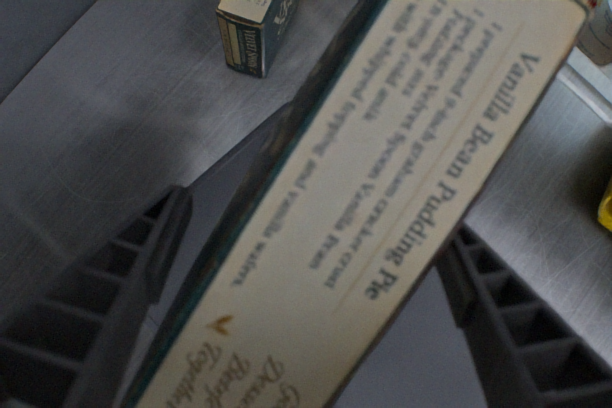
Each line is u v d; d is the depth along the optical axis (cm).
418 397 37.9
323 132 8.2
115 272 9.1
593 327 39.4
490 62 8.1
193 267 10.5
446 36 8.0
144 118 39.4
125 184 38.7
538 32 8.0
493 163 8.4
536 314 8.2
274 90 40.2
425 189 8.5
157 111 39.5
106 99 39.4
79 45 39.8
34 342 7.2
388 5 7.9
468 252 9.7
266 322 8.9
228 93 40.0
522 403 6.4
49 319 7.2
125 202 38.5
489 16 7.9
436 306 38.8
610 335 39.4
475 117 8.3
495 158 8.4
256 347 9.0
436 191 8.5
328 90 8.1
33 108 39.0
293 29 40.9
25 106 38.9
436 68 8.1
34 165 38.4
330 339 9.0
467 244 10.4
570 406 6.4
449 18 7.9
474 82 8.2
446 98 8.2
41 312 7.2
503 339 7.3
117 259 9.0
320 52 40.8
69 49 39.7
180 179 39.0
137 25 40.2
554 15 8.0
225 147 39.4
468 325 8.7
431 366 38.2
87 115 39.1
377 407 37.6
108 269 9.0
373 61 8.0
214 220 38.6
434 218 8.6
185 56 40.1
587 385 7.1
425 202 8.5
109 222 38.3
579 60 41.9
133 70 39.8
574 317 39.4
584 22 8.0
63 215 38.1
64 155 38.7
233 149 39.3
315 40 40.9
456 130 8.3
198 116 39.6
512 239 39.9
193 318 8.8
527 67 8.1
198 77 40.0
